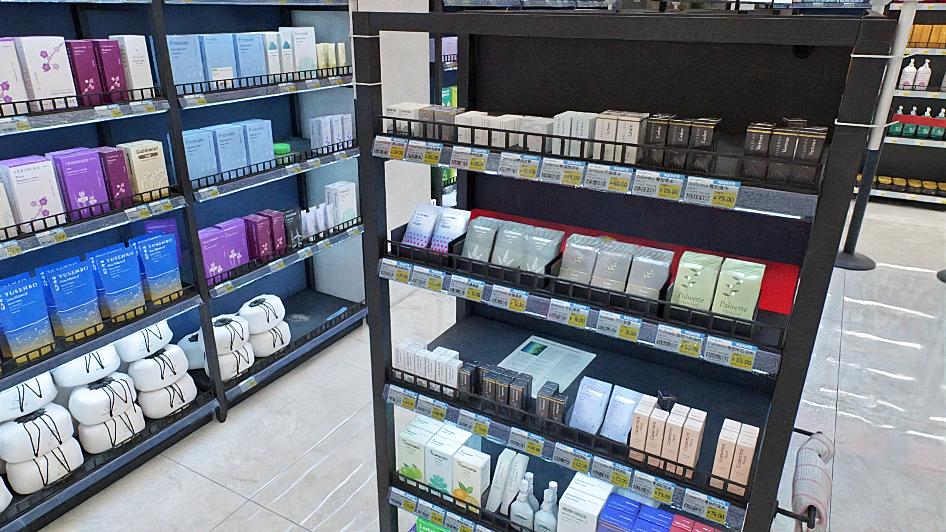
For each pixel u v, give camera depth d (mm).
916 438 2352
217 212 2663
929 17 4896
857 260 3893
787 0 3390
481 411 1268
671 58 1226
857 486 2112
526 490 1314
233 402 2475
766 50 1143
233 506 1998
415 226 1282
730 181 881
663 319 1009
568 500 1268
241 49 2157
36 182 1685
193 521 1939
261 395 2560
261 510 1983
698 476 1105
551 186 1441
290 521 1942
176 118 1966
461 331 1584
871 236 4416
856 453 2268
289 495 2044
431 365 1321
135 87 1866
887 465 2211
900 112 4911
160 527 1917
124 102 1825
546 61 1352
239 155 2242
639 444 1130
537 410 1219
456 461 1377
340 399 2539
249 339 2577
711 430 1225
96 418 1995
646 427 1111
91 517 1952
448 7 3848
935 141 4806
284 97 2857
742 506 1041
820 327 3155
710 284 1018
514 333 1577
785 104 1156
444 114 1107
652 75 1254
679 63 1222
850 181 809
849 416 2472
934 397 2600
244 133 2257
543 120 1051
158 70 1908
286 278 3100
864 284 3650
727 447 1046
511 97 1419
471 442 1460
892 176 5346
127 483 2089
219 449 2250
